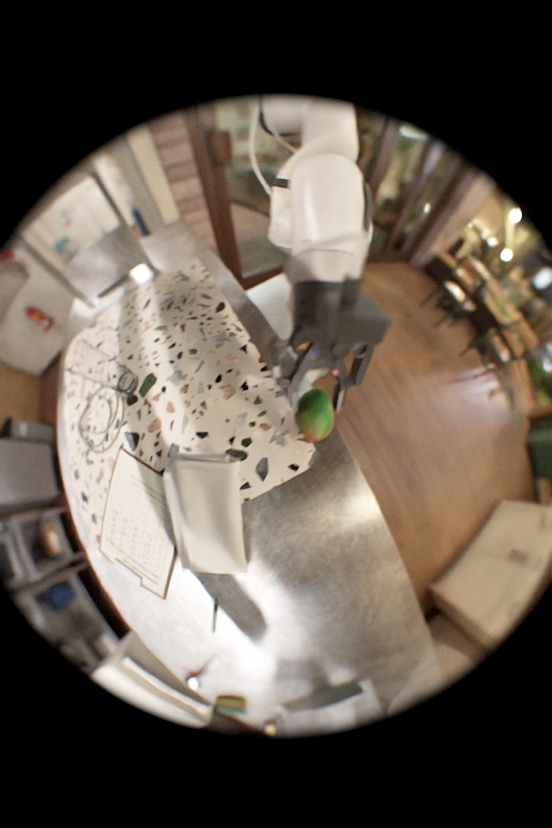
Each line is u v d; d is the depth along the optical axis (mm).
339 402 224
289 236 148
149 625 186
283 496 272
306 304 138
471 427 1195
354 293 83
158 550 237
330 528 258
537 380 1432
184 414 300
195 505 207
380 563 237
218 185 493
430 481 1096
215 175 427
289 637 197
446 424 1204
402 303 1524
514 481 1018
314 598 224
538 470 873
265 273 1371
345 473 279
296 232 103
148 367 324
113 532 238
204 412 301
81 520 241
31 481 665
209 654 175
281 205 125
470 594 490
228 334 338
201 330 342
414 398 1256
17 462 575
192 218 611
